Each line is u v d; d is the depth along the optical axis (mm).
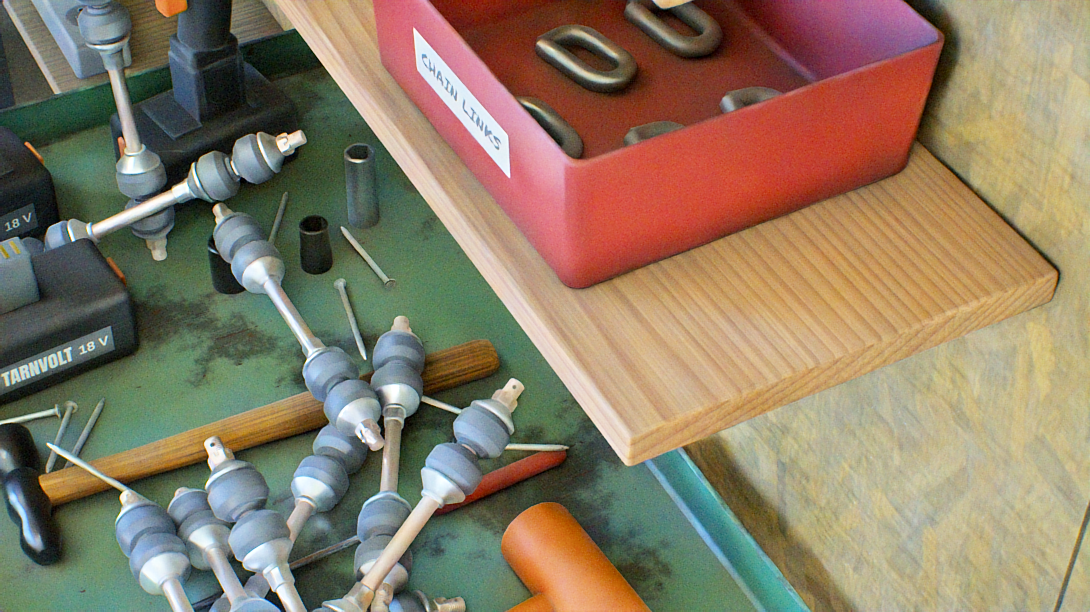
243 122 1393
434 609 1109
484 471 1222
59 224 1317
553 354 801
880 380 1006
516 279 822
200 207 1407
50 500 1175
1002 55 827
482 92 819
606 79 908
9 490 1170
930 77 840
